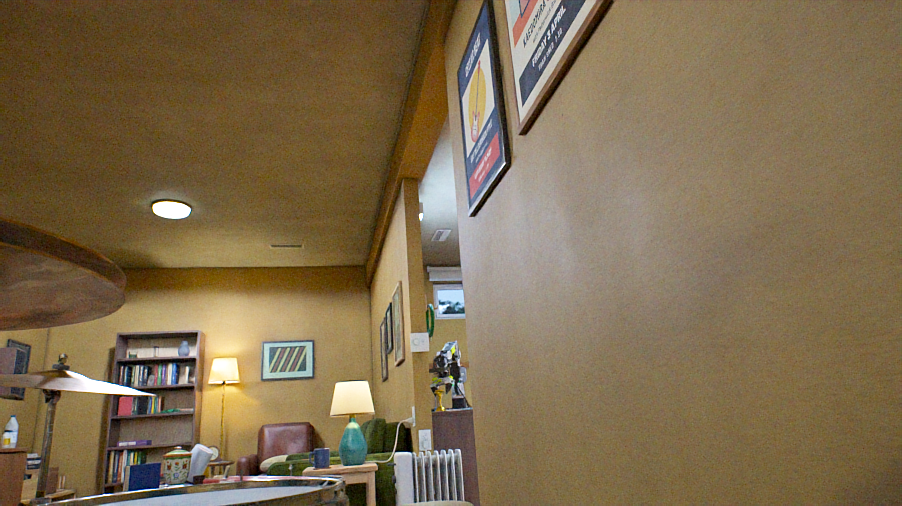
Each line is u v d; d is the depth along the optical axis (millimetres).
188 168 4024
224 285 6275
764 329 690
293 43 2831
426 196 4822
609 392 1068
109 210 4624
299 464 3266
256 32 2734
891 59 533
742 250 726
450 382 3567
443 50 2562
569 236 1239
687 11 833
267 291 6354
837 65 589
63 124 3372
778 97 667
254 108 3359
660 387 905
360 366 6318
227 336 6119
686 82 836
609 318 1067
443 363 3622
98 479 5471
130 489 3375
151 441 5608
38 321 458
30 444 5389
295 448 5652
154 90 3118
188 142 3679
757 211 700
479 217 1955
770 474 681
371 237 5732
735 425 740
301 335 6286
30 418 5394
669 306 881
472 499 3369
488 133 1786
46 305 411
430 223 5464
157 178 4138
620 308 1027
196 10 2566
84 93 3096
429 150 3475
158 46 2778
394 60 3020
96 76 2964
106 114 3305
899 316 527
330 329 6372
